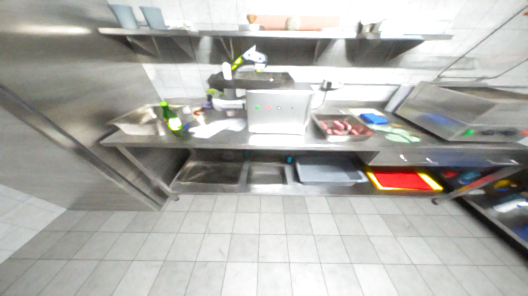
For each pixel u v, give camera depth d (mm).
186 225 1200
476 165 900
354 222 1241
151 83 1134
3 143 629
